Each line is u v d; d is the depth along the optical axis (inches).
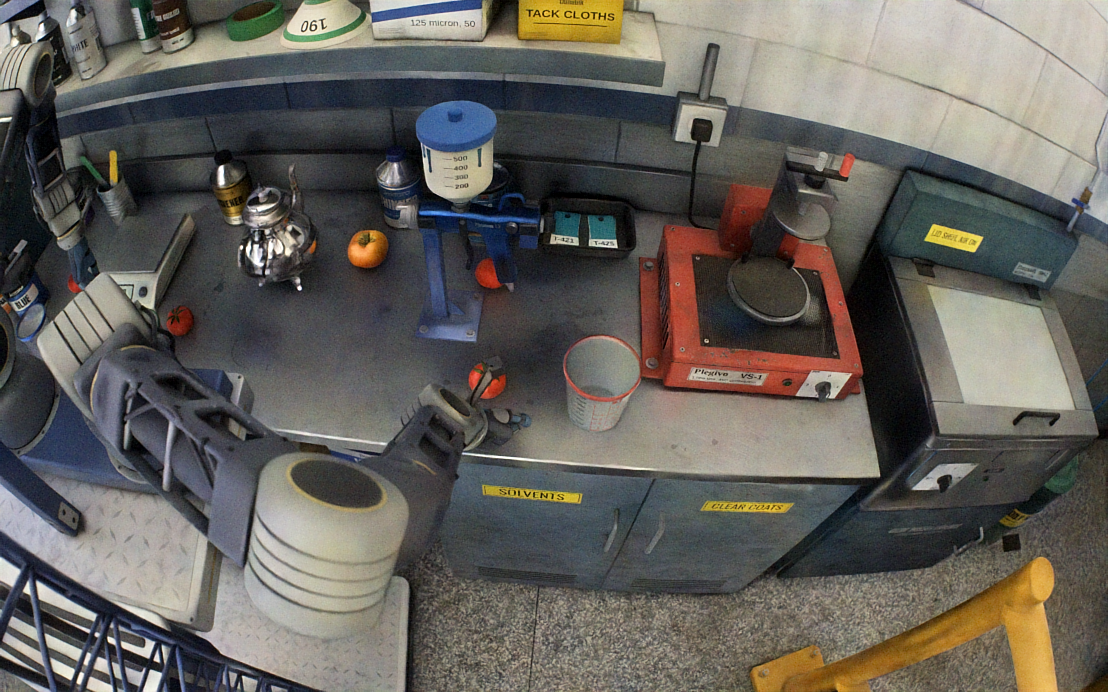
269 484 13.43
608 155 46.90
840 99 39.45
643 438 37.77
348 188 50.44
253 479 14.05
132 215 49.03
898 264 45.30
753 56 38.23
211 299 43.34
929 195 40.33
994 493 44.07
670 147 45.61
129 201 48.03
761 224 39.12
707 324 38.75
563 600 65.24
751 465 36.73
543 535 48.86
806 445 37.56
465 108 30.62
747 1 34.64
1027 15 27.57
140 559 22.60
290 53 31.60
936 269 45.35
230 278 44.61
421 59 32.01
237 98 43.76
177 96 43.19
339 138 47.20
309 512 12.93
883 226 46.40
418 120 30.10
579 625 63.53
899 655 37.12
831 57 36.88
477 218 34.80
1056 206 41.37
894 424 42.68
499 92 43.07
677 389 39.91
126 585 21.73
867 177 44.74
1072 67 28.97
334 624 13.54
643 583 58.89
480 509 45.33
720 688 58.75
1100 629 52.81
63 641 17.37
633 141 45.57
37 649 16.69
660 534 42.65
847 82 38.13
